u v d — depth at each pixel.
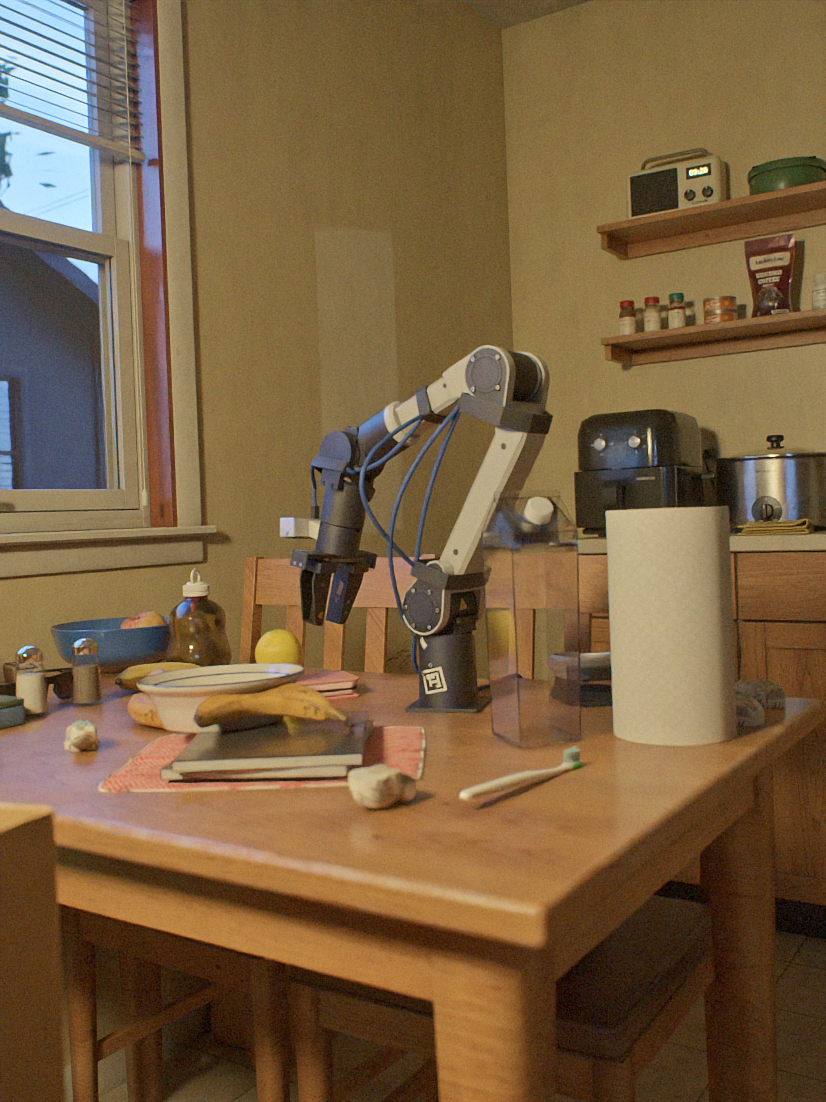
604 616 2.615
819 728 2.329
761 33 2.819
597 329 3.101
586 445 2.676
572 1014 1.101
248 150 2.261
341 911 0.786
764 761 1.035
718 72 2.885
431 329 2.860
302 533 1.396
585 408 3.129
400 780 0.860
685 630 1.040
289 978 1.293
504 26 3.222
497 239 3.188
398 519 2.701
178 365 2.062
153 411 2.070
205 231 2.145
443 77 2.949
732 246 2.877
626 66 3.029
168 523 2.056
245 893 0.839
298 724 1.105
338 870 0.719
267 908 0.826
